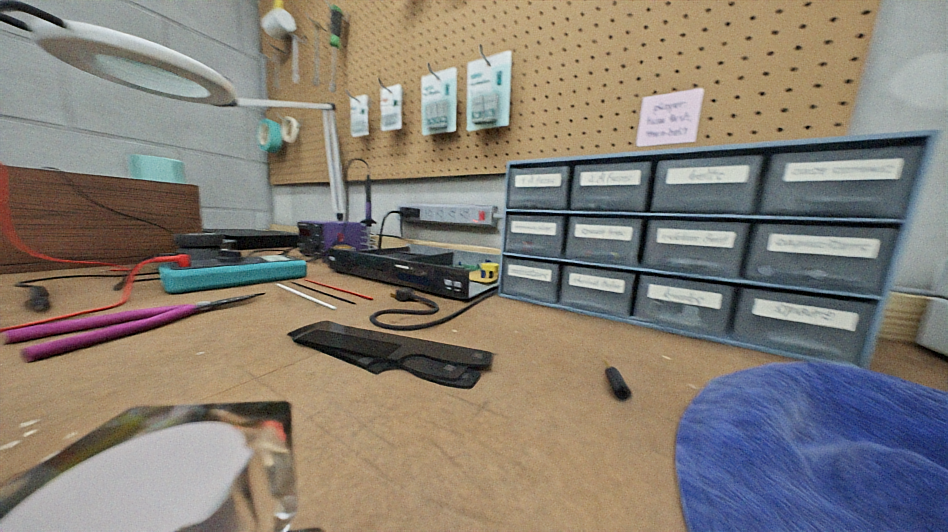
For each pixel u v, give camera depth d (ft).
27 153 2.266
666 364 0.794
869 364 0.863
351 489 0.386
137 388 0.573
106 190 1.596
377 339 0.801
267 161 3.732
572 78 1.588
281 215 3.784
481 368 0.720
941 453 0.443
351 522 0.345
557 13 1.593
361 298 1.267
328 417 0.520
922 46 1.019
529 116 1.745
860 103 1.107
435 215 2.187
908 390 0.501
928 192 1.046
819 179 0.808
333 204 2.852
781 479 0.409
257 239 2.643
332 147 2.874
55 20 0.999
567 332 0.993
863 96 1.102
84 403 0.523
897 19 1.041
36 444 0.431
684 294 1.010
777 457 0.429
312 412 0.530
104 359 0.671
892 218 0.774
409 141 2.301
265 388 0.594
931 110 1.024
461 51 1.950
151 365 0.657
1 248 1.341
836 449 0.429
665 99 1.371
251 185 3.611
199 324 0.898
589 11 1.507
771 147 0.861
